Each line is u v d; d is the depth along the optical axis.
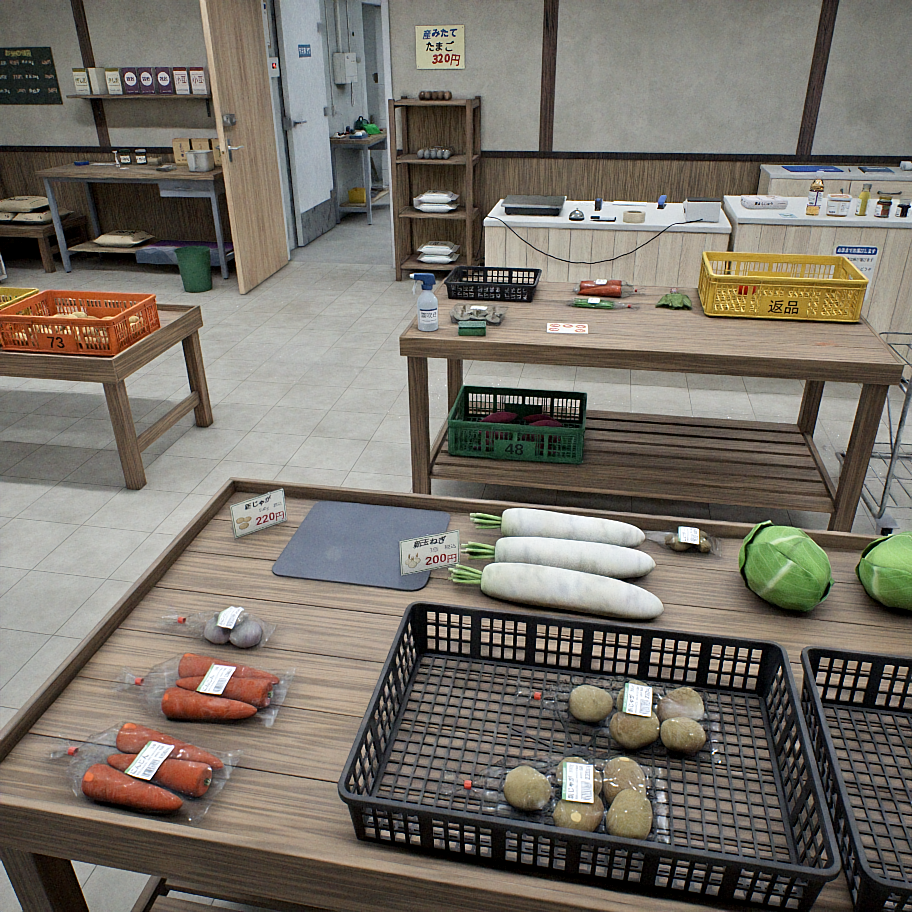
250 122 5.757
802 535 1.428
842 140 5.488
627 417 3.400
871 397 2.499
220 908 1.485
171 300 5.768
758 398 4.078
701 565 1.573
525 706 1.242
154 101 6.286
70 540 2.976
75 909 1.260
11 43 6.293
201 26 5.958
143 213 6.741
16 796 1.069
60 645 2.454
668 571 1.556
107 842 1.054
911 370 4.178
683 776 1.118
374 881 0.979
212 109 6.227
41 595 2.679
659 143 5.721
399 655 1.241
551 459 3.029
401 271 6.149
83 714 1.239
